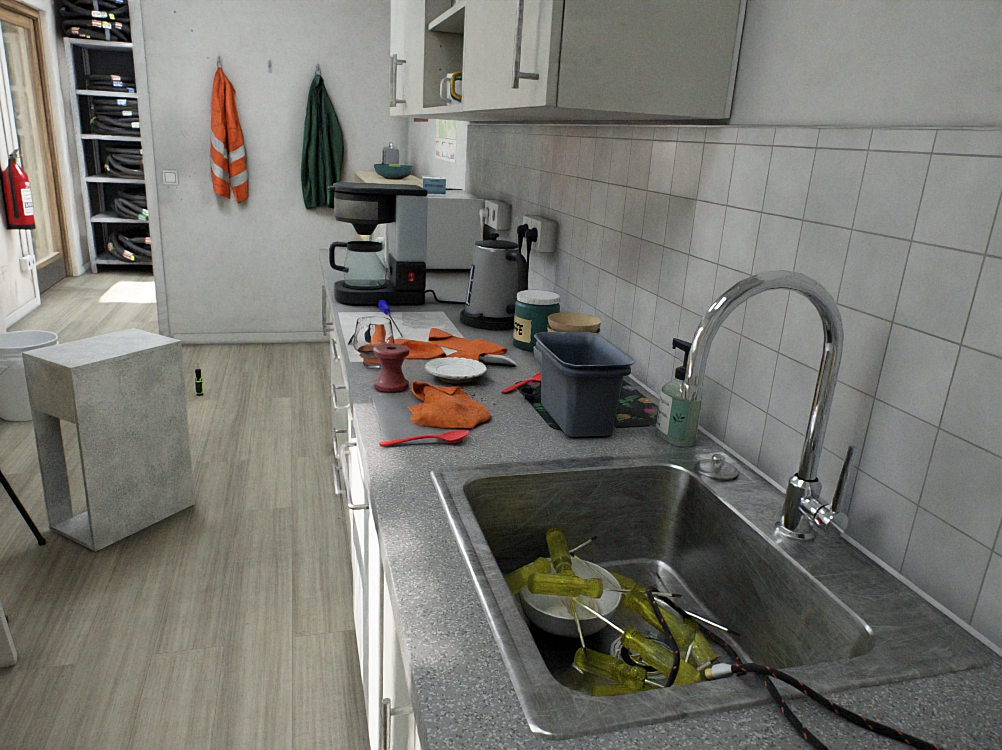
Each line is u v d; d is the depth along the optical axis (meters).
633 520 1.188
